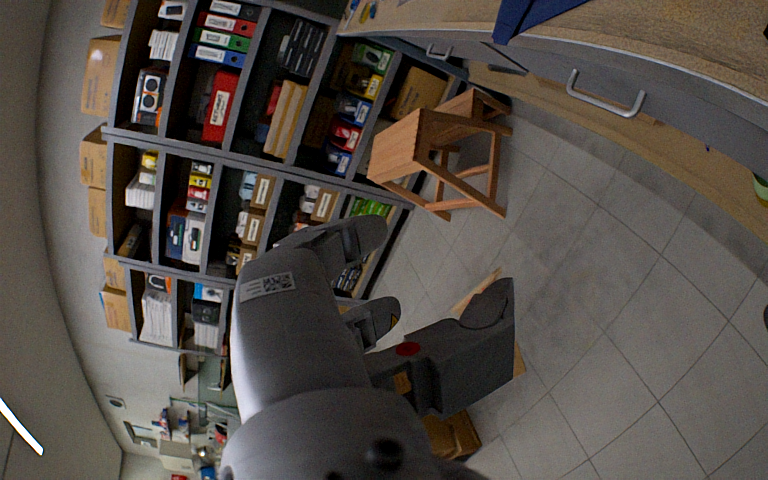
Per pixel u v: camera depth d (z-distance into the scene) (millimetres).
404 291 2055
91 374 2954
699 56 103
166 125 1489
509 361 109
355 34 971
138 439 4153
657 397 609
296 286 103
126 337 2773
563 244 1075
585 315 928
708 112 154
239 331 88
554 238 1119
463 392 101
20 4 830
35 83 1351
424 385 101
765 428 262
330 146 1884
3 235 1350
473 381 102
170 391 3372
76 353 2728
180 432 3967
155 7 1370
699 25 98
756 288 409
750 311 414
